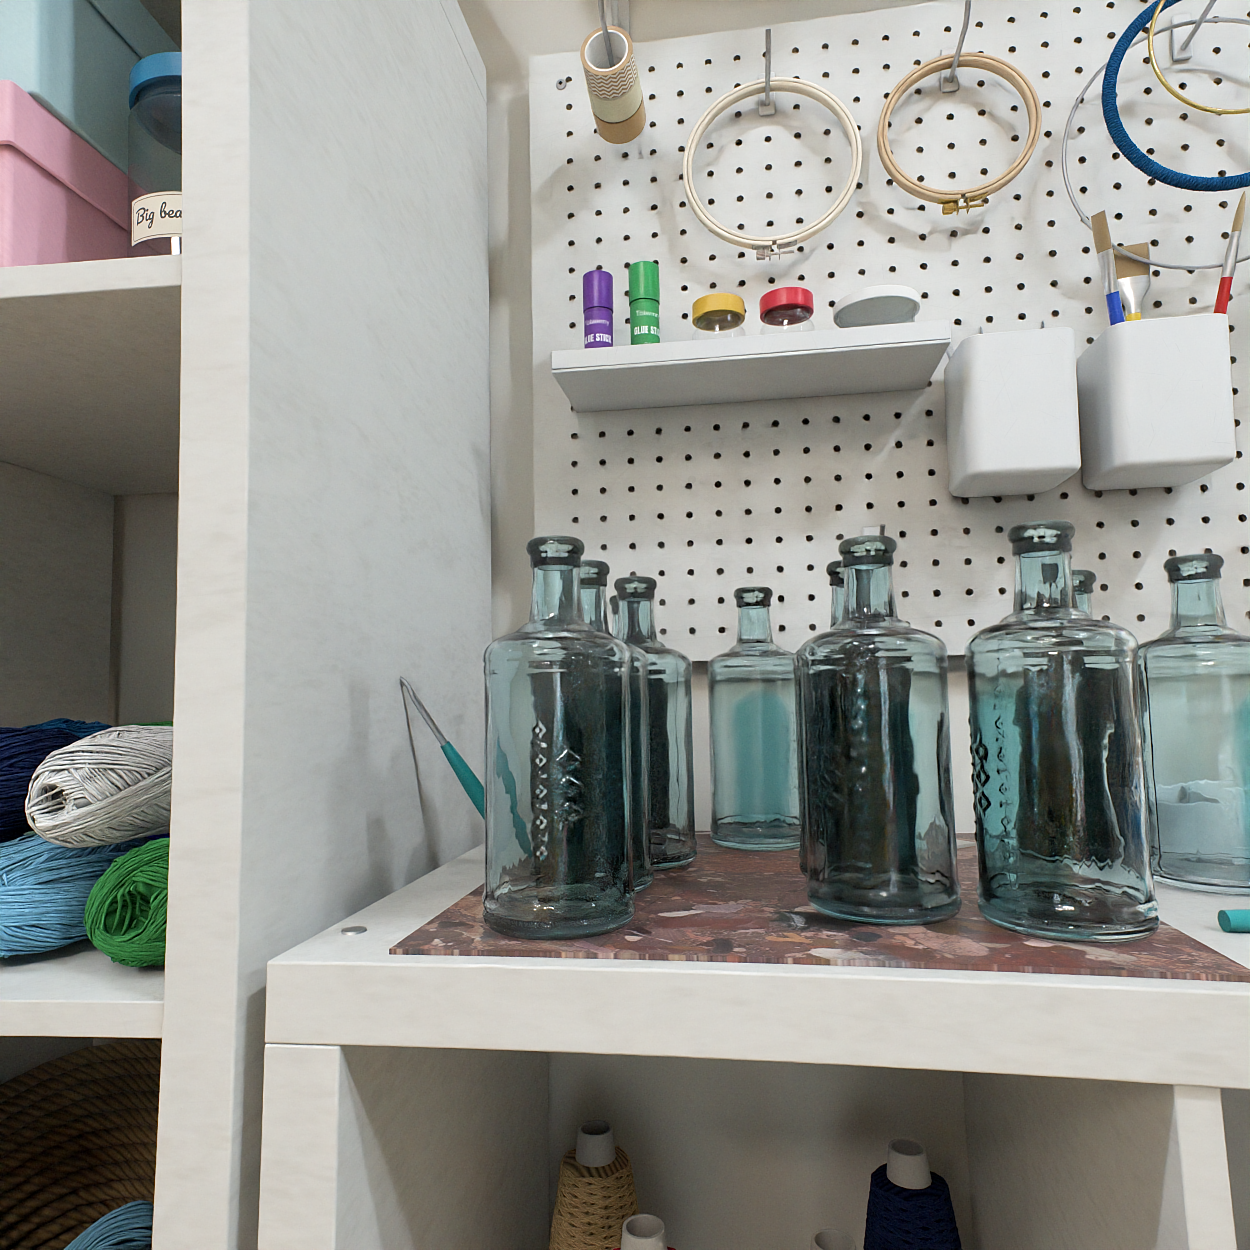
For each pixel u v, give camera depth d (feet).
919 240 2.512
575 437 2.703
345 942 1.399
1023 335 2.192
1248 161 2.402
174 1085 1.315
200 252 1.418
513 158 2.804
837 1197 2.427
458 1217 1.758
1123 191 2.442
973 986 1.166
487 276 2.698
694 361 2.243
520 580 2.693
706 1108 2.493
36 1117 2.371
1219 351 2.125
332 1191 1.269
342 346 1.714
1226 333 2.132
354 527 1.737
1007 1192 1.947
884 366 2.298
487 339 2.675
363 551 1.774
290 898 1.466
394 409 1.953
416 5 2.186
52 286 1.463
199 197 1.426
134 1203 2.301
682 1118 2.501
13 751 1.642
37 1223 2.353
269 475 1.439
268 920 1.401
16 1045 2.427
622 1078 2.533
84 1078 2.486
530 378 2.739
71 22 1.722
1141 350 2.150
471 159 2.580
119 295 1.464
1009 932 1.362
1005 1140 1.941
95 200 1.774
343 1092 1.295
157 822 1.619
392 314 1.962
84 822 1.485
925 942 1.311
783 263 2.564
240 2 1.441
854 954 1.254
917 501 2.455
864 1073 2.440
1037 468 2.166
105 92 1.805
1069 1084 1.516
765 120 2.605
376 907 1.630
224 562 1.371
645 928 1.409
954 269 2.491
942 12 2.553
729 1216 2.463
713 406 2.561
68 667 2.624
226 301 1.405
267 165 1.472
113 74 1.831
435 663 2.153
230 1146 1.298
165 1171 1.307
